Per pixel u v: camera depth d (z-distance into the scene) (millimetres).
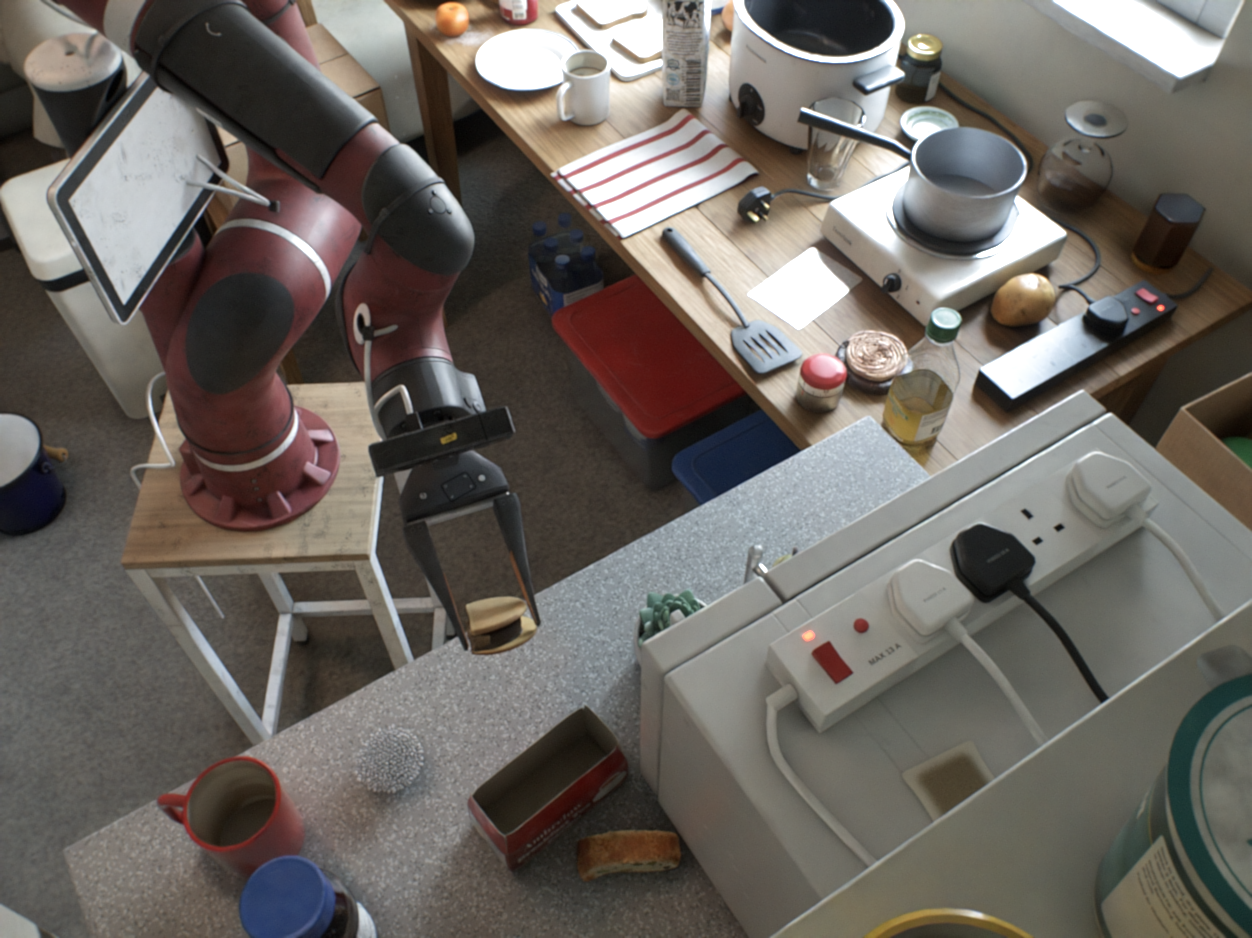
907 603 751
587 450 2395
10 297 2706
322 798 1006
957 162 1629
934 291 1522
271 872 803
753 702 766
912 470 1219
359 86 2103
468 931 935
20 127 3097
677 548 1162
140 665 2100
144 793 1949
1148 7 1635
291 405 1368
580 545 2248
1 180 2977
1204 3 1581
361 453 1461
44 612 2173
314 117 877
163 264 1100
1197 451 1240
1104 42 1607
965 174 1640
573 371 2533
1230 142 1581
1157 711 448
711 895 950
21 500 2195
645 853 943
